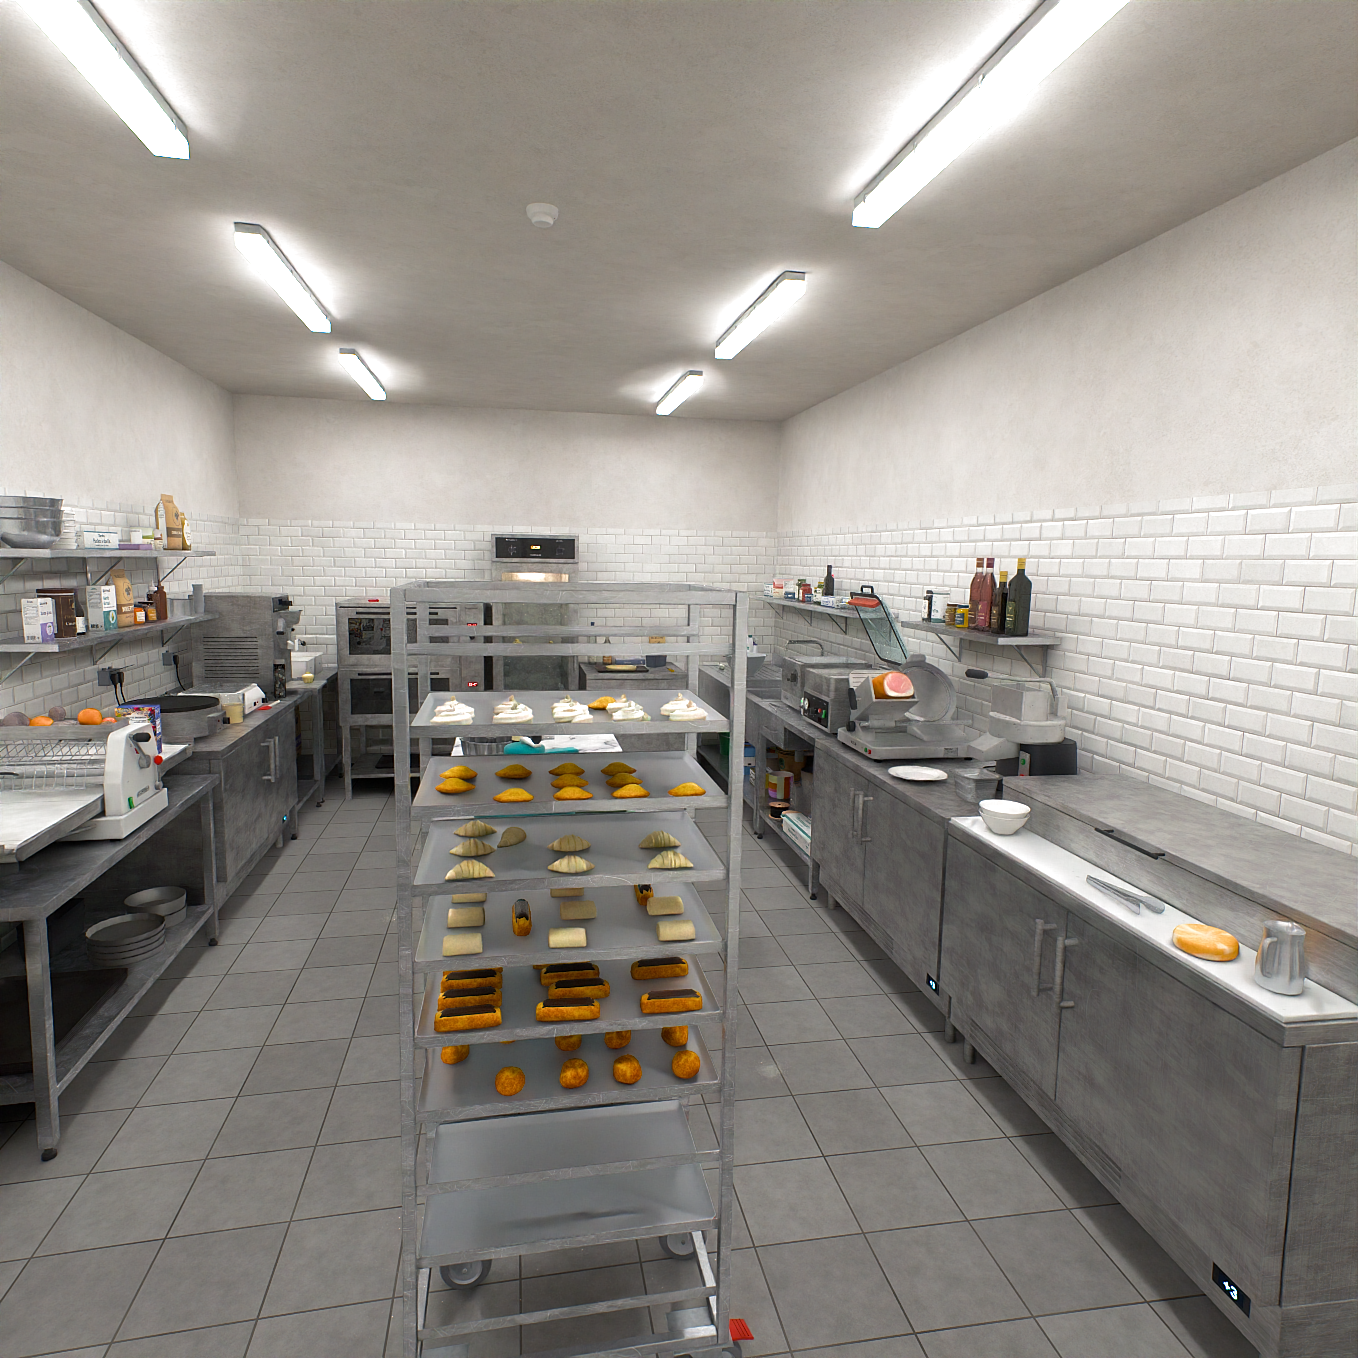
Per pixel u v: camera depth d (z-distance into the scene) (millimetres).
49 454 3954
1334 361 2445
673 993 1817
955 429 4451
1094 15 1741
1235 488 2761
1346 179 2420
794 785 6145
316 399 6618
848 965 3900
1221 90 2158
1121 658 3262
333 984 3661
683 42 1967
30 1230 2369
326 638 6861
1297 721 2554
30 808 2883
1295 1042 1792
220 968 3794
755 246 3211
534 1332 2064
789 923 4331
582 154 2510
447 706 1747
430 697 1968
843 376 5446
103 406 4475
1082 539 3477
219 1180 2542
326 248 3339
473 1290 2176
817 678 4673
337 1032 3302
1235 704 2763
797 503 6883
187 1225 2379
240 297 4024
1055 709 3363
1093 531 3412
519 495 6979
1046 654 3697
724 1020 1773
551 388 6001
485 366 5344
